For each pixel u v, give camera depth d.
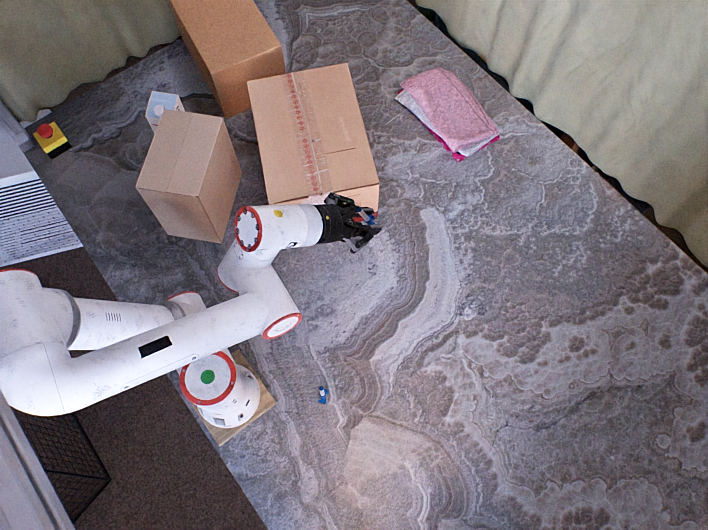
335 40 1.846
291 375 1.442
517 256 1.547
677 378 1.413
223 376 1.217
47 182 1.673
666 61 1.268
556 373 1.426
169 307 1.234
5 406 0.378
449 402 1.407
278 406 1.414
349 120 1.505
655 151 1.438
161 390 2.203
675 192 1.479
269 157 1.468
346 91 1.540
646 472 1.334
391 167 1.662
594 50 1.415
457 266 1.541
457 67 1.792
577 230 1.572
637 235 1.561
